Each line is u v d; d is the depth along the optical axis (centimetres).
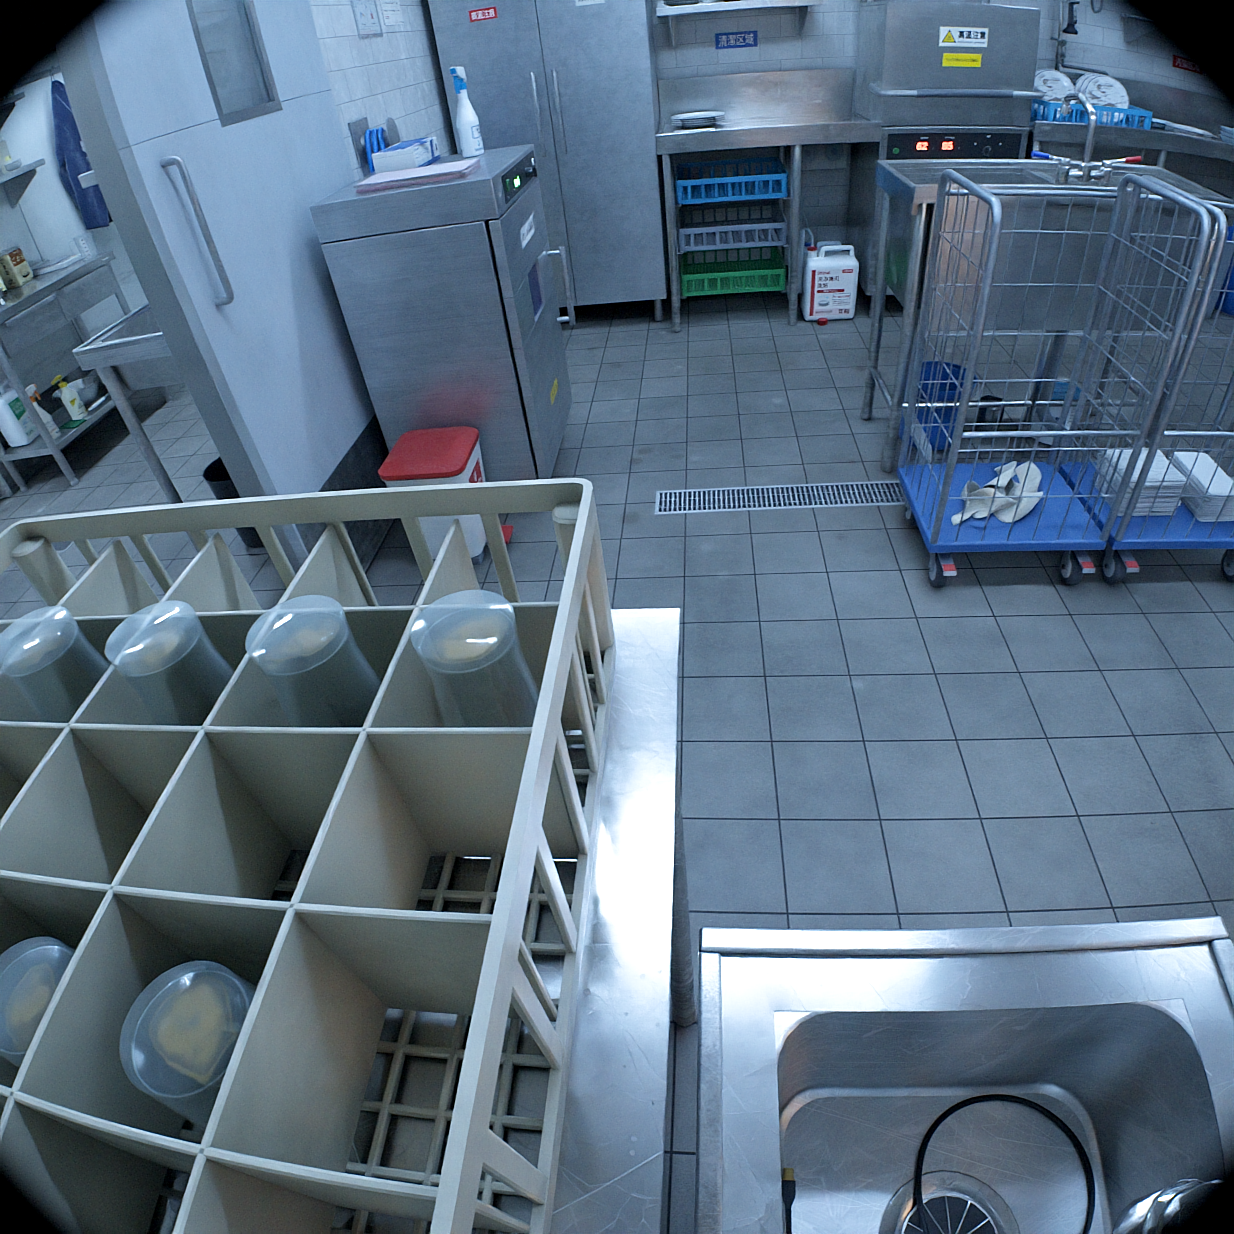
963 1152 45.2
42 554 54.2
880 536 206.5
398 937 29.9
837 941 42.8
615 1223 29.8
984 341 303.6
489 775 37.8
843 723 157.9
